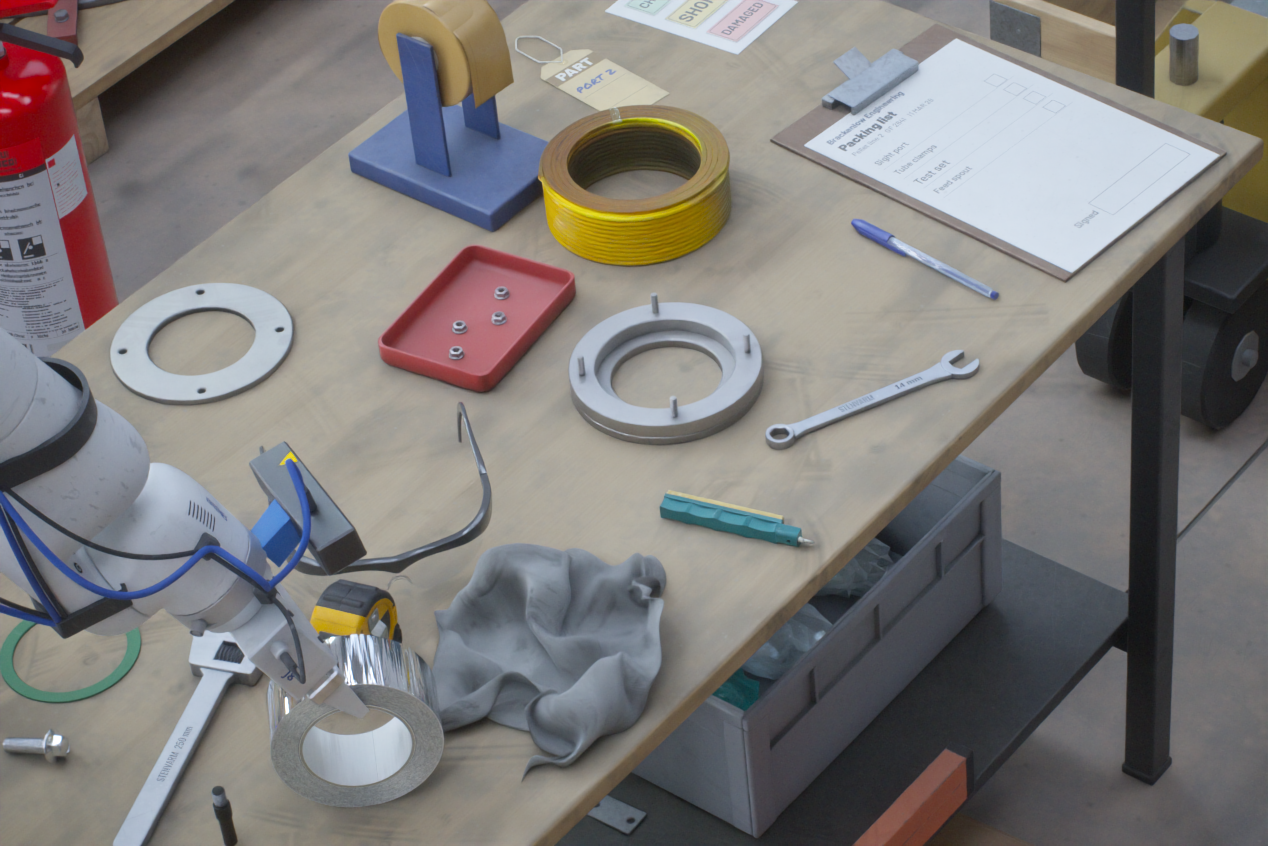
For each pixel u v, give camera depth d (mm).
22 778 2403
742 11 3089
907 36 3038
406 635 2487
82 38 4387
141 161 4350
